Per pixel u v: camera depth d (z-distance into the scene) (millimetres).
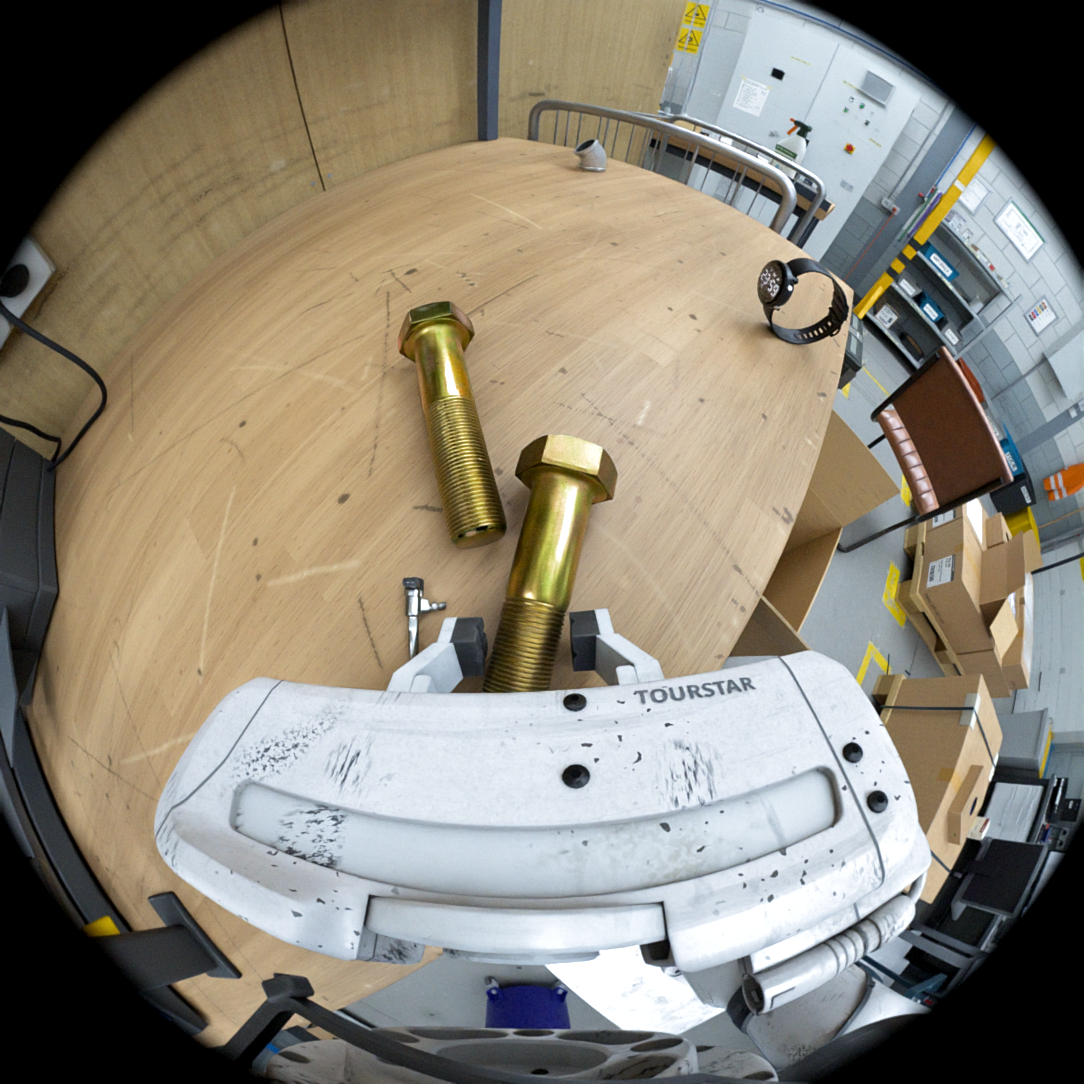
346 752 69
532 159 333
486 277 214
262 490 158
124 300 161
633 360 197
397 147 319
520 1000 506
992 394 1219
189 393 175
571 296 212
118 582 130
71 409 161
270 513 155
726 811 53
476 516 136
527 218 251
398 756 69
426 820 56
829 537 703
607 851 51
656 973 182
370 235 237
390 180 296
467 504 137
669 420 186
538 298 209
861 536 1217
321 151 237
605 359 195
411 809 57
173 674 123
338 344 189
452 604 150
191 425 167
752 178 592
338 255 226
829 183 1010
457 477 140
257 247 244
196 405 172
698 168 1744
